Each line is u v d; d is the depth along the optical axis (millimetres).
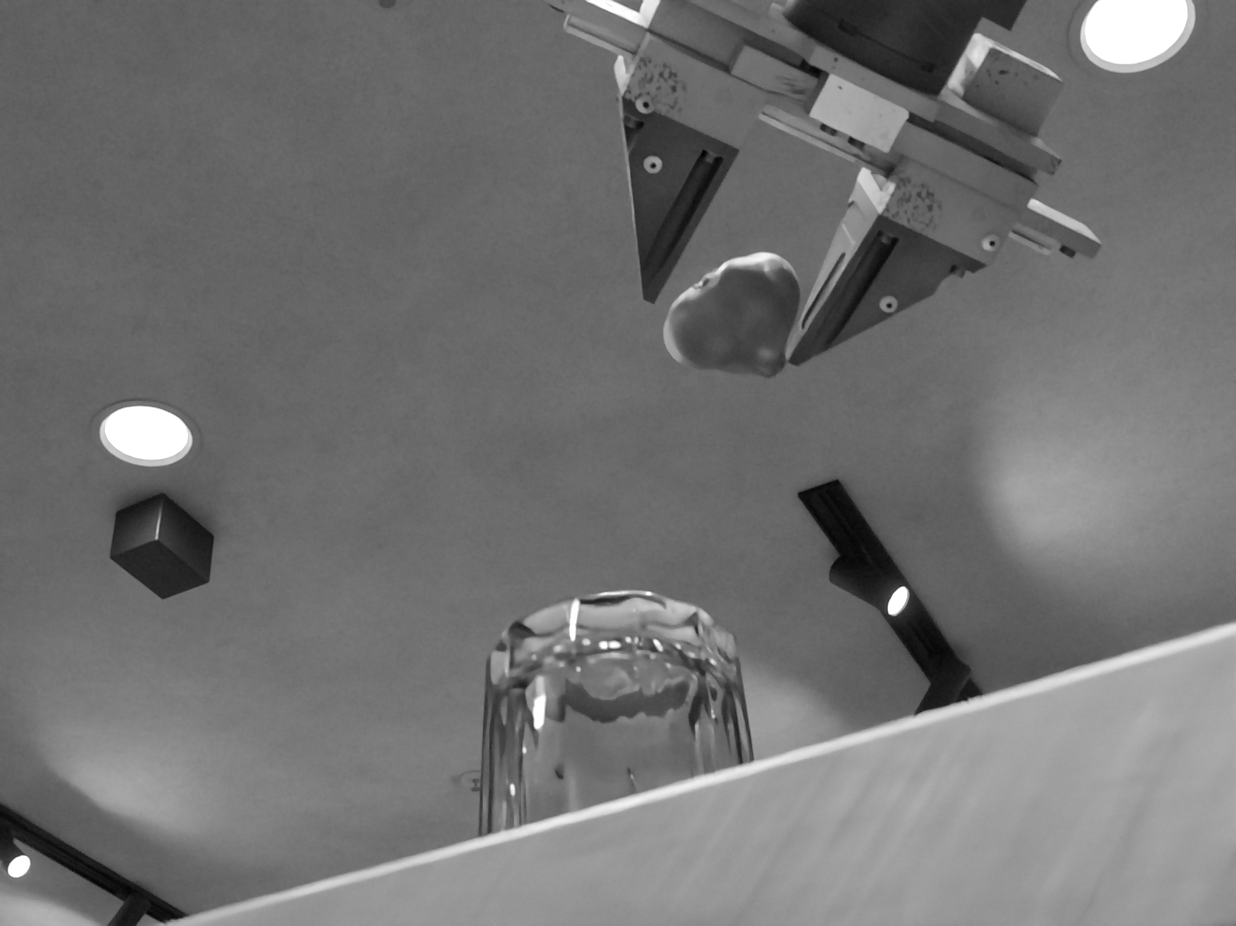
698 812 236
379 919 255
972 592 3984
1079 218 3052
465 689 4310
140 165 2955
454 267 3157
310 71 2799
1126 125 2878
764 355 579
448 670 4240
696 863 232
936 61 532
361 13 2708
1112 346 3319
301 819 4858
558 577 3931
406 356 3346
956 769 219
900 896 214
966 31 532
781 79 538
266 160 2950
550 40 2751
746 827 231
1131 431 3523
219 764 4609
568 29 548
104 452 3566
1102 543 3833
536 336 3303
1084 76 2797
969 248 564
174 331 3287
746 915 224
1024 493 3689
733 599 4003
